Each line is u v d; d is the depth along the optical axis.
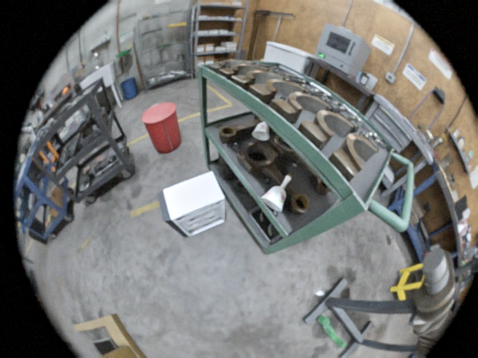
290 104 0.297
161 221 0.931
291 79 0.461
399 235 1.190
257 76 0.394
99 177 0.800
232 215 1.042
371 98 1.232
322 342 0.640
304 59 1.319
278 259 0.943
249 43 2.215
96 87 0.377
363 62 0.968
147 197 0.990
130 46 0.906
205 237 0.939
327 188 0.601
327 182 0.259
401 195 1.209
